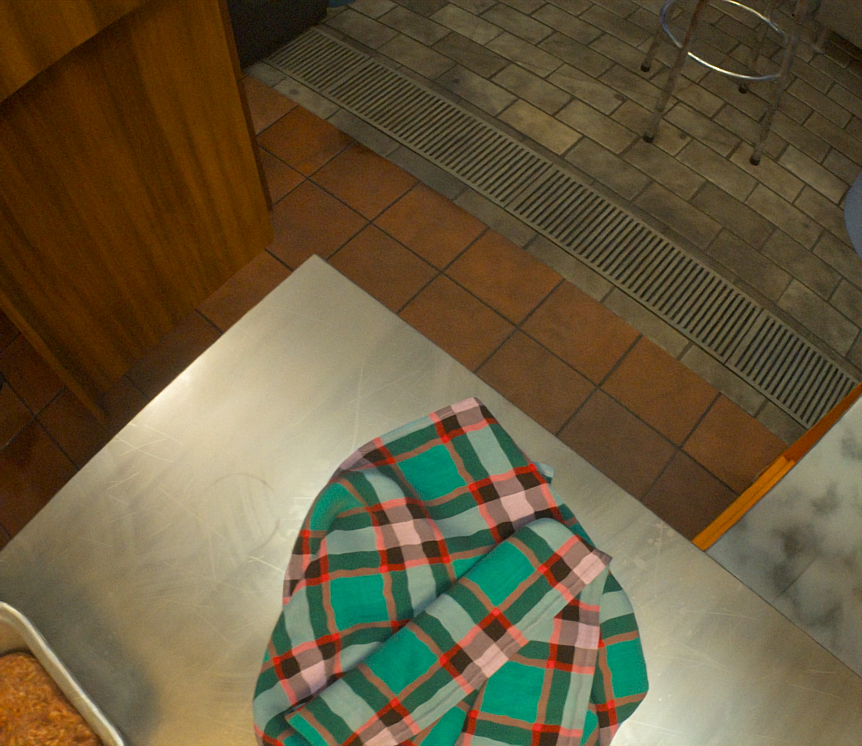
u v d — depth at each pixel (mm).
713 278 1637
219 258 1524
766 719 469
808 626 638
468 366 1519
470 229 1667
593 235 1666
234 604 504
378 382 580
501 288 1600
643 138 1798
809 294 1616
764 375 1533
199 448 554
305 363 586
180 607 502
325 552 504
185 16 1022
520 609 484
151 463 548
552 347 1542
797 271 1644
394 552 520
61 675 416
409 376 582
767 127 1666
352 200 1698
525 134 1803
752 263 1648
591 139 1802
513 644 476
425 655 464
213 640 493
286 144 1776
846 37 1875
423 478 542
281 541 525
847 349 1556
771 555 669
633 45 1980
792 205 1736
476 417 556
